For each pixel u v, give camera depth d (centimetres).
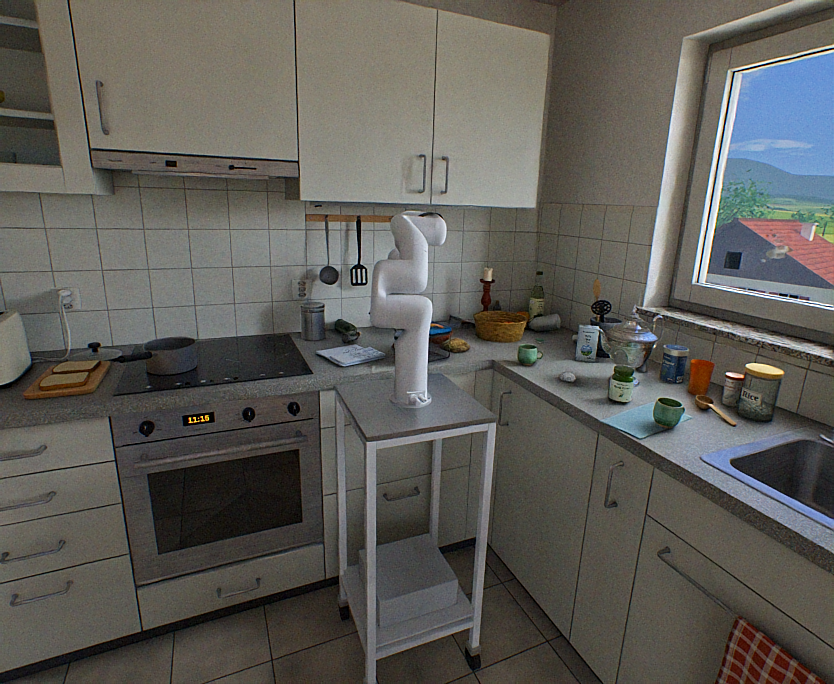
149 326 188.0
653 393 157.0
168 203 180.4
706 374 153.3
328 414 165.3
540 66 193.1
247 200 191.6
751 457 119.8
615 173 203.4
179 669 155.1
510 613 181.8
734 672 101.8
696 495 111.4
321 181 169.1
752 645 97.4
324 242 208.6
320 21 156.3
